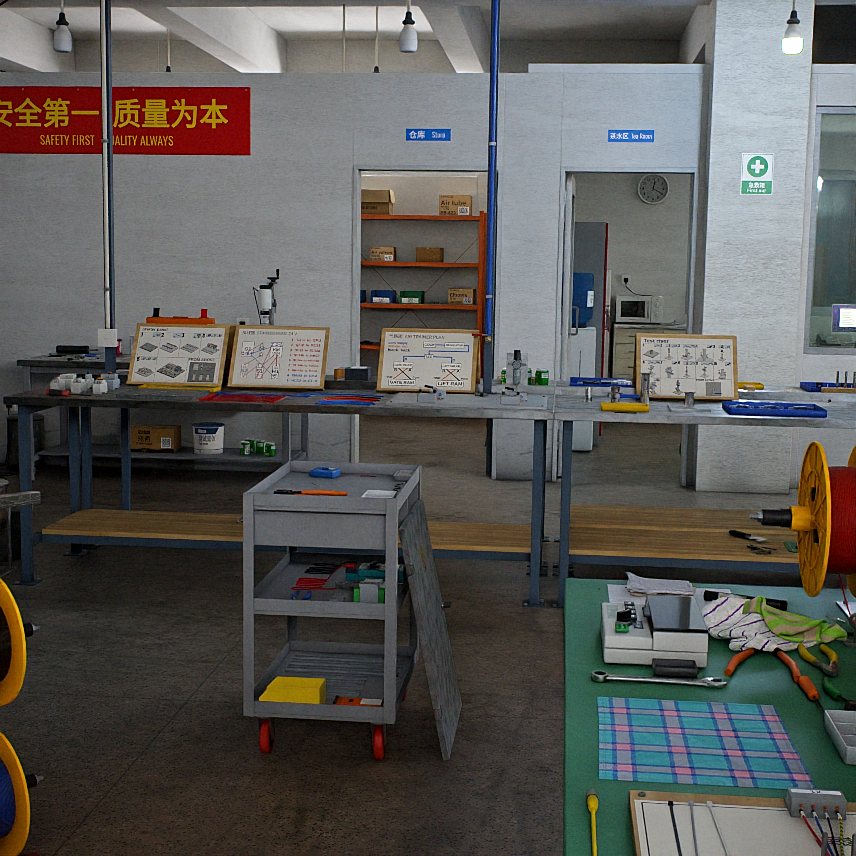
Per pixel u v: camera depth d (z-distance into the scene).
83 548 6.564
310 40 12.752
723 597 2.406
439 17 9.157
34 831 3.338
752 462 8.472
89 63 13.005
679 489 8.600
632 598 2.620
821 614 2.524
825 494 2.392
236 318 8.920
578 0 8.477
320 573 4.211
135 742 3.962
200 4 8.820
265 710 3.803
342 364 8.884
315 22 11.809
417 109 8.617
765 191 8.249
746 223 8.287
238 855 3.223
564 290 8.818
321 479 4.189
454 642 5.058
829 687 2.043
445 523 6.241
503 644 5.042
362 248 12.955
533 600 5.621
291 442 8.989
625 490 8.528
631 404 5.608
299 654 4.373
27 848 3.242
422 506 4.229
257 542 3.774
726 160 8.251
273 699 3.812
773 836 1.495
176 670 4.659
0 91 8.887
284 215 8.797
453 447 10.374
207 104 8.752
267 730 3.852
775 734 1.869
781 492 8.477
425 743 3.993
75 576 6.000
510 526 6.196
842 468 2.488
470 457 9.857
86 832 3.338
